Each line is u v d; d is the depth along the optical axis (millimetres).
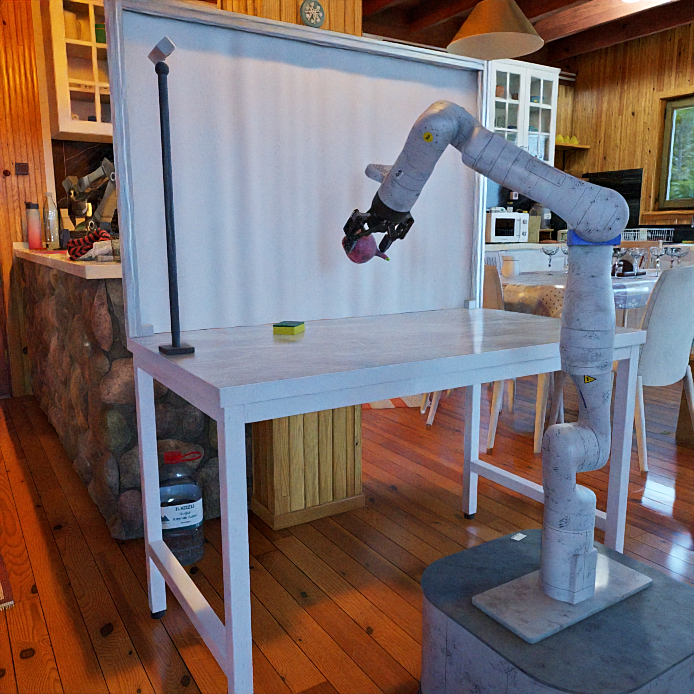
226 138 1627
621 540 1741
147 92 1508
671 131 5399
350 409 2263
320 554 1999
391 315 1943
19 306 3877
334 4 1996
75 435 2614
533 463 2784
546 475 1189
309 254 1801
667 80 5343
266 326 1718
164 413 2073
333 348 1389
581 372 1119
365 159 1850
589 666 1025
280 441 2125
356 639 1580
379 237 1919
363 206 1868
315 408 1150
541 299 2782
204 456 2196
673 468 2723
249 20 1577
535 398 3877
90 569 1911
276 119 1688
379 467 2740
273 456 2120
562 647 1072
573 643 1082
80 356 2247
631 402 1668
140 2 1441
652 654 1053
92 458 2274
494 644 1080
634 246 4577
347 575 1876
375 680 1435
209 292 1668
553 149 5634
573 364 1125
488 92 2012
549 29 5183
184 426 2136
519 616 1141
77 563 1946
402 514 2282
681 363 2758
